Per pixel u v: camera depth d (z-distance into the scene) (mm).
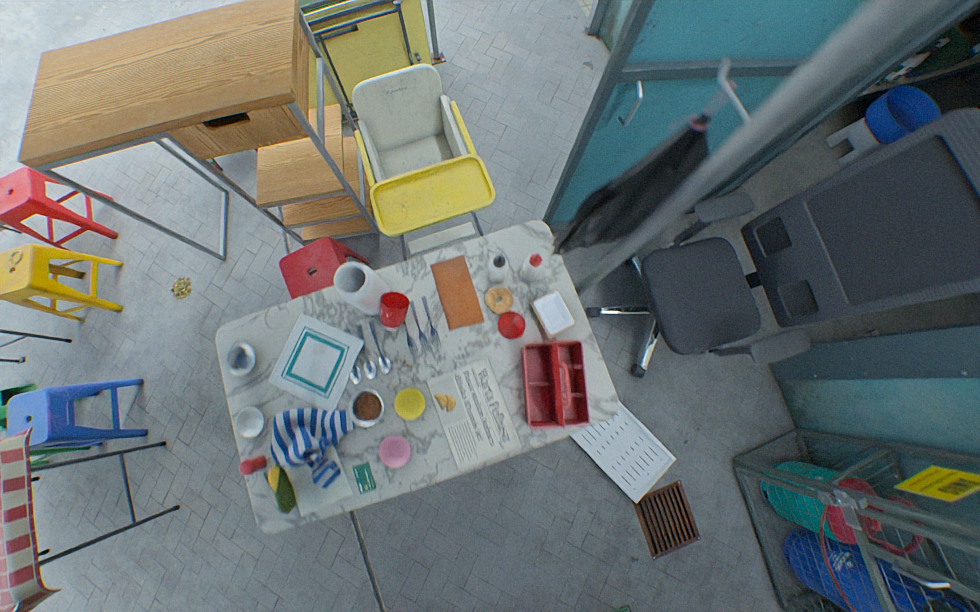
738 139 378
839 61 251
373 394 930
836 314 980
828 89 276
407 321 987
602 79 856
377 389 953
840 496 1009
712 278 1263
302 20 1049
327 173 1396
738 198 1060
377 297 880
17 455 955
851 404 1296
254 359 943
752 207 1058
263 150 1424
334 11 1459
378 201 1072
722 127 1127
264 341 981
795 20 710
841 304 960
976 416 894
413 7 1550
